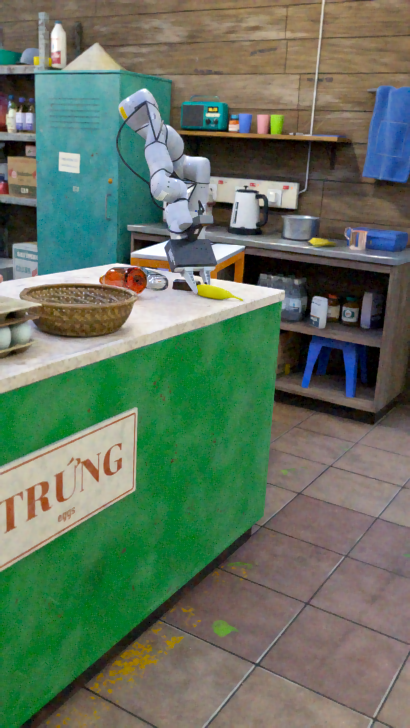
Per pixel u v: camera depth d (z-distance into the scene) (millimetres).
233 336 1858
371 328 3498
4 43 4555
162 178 2005
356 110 3454
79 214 3922
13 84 4589
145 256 2433
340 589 2047
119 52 4108
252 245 3394
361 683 1685
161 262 2424
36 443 1285
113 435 1473
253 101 3730
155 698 1604
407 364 3573
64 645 1480
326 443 3087
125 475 1539
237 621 1882
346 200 3576
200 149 3959
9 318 1288
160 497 1698
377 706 1617
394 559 2218
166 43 3935
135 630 1778
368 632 1868
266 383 2094
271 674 1698
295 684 1670
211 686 1649
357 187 3532
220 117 3722
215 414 1856
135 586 1679
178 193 2031
